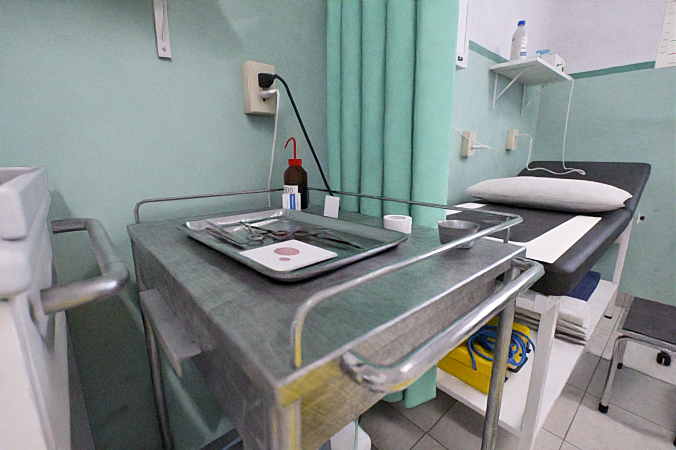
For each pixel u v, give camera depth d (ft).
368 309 0.932
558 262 2.228
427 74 2.079
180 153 2.298
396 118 2.246
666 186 5.766
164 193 2.272
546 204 4.126
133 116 2.069
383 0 2.236
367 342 0.801
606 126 6.287
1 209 0.630
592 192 3.798
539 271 1.278
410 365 0.703
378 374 0.676
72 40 1.809
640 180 4.984
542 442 3.450
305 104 2.944
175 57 2.172
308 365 0.686
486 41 5.029
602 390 4.210
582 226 3.295
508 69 5.218
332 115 2.699
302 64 2.852
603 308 4.982
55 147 1.838
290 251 1.411
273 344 0.760
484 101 5.319
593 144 6.484
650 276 6.108
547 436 3.523
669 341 3.336
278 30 2.643
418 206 2.275
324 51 2.988
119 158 2.057
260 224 2.040
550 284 2.193
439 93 2.144
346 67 2.488
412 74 2.186
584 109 6.510
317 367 0.693
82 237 1.995
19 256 0.600
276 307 0.944
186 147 2.318
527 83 6.244
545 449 3.367
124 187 2.102
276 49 2.659
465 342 3.488
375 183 2.506
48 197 1.542
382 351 1.029
